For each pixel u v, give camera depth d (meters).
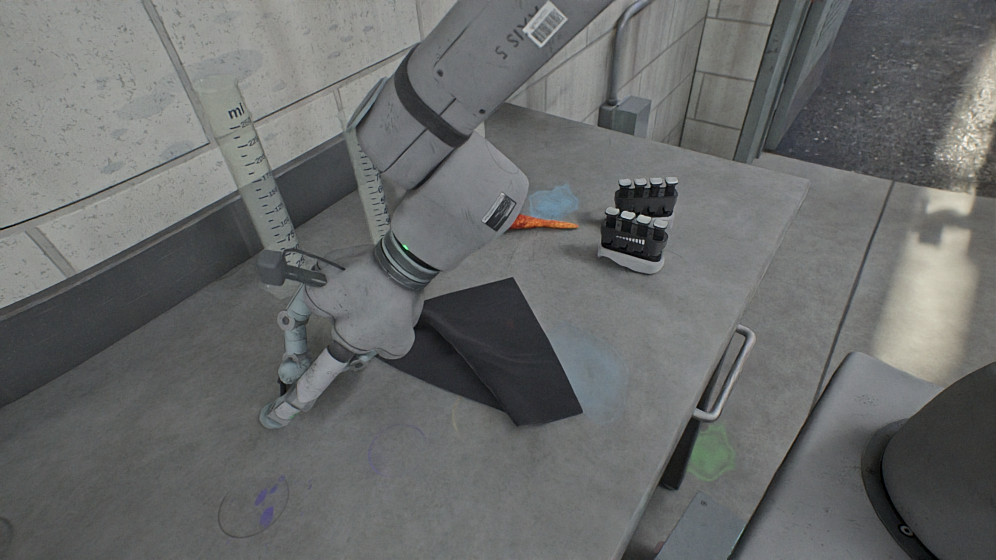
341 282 0.476
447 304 0.667
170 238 0.653
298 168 0.764
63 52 0.567
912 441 0.434
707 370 0.581
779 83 2.302
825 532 0.432
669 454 0.517
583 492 0.489
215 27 0.664
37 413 0.585
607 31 1.515
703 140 2.439
